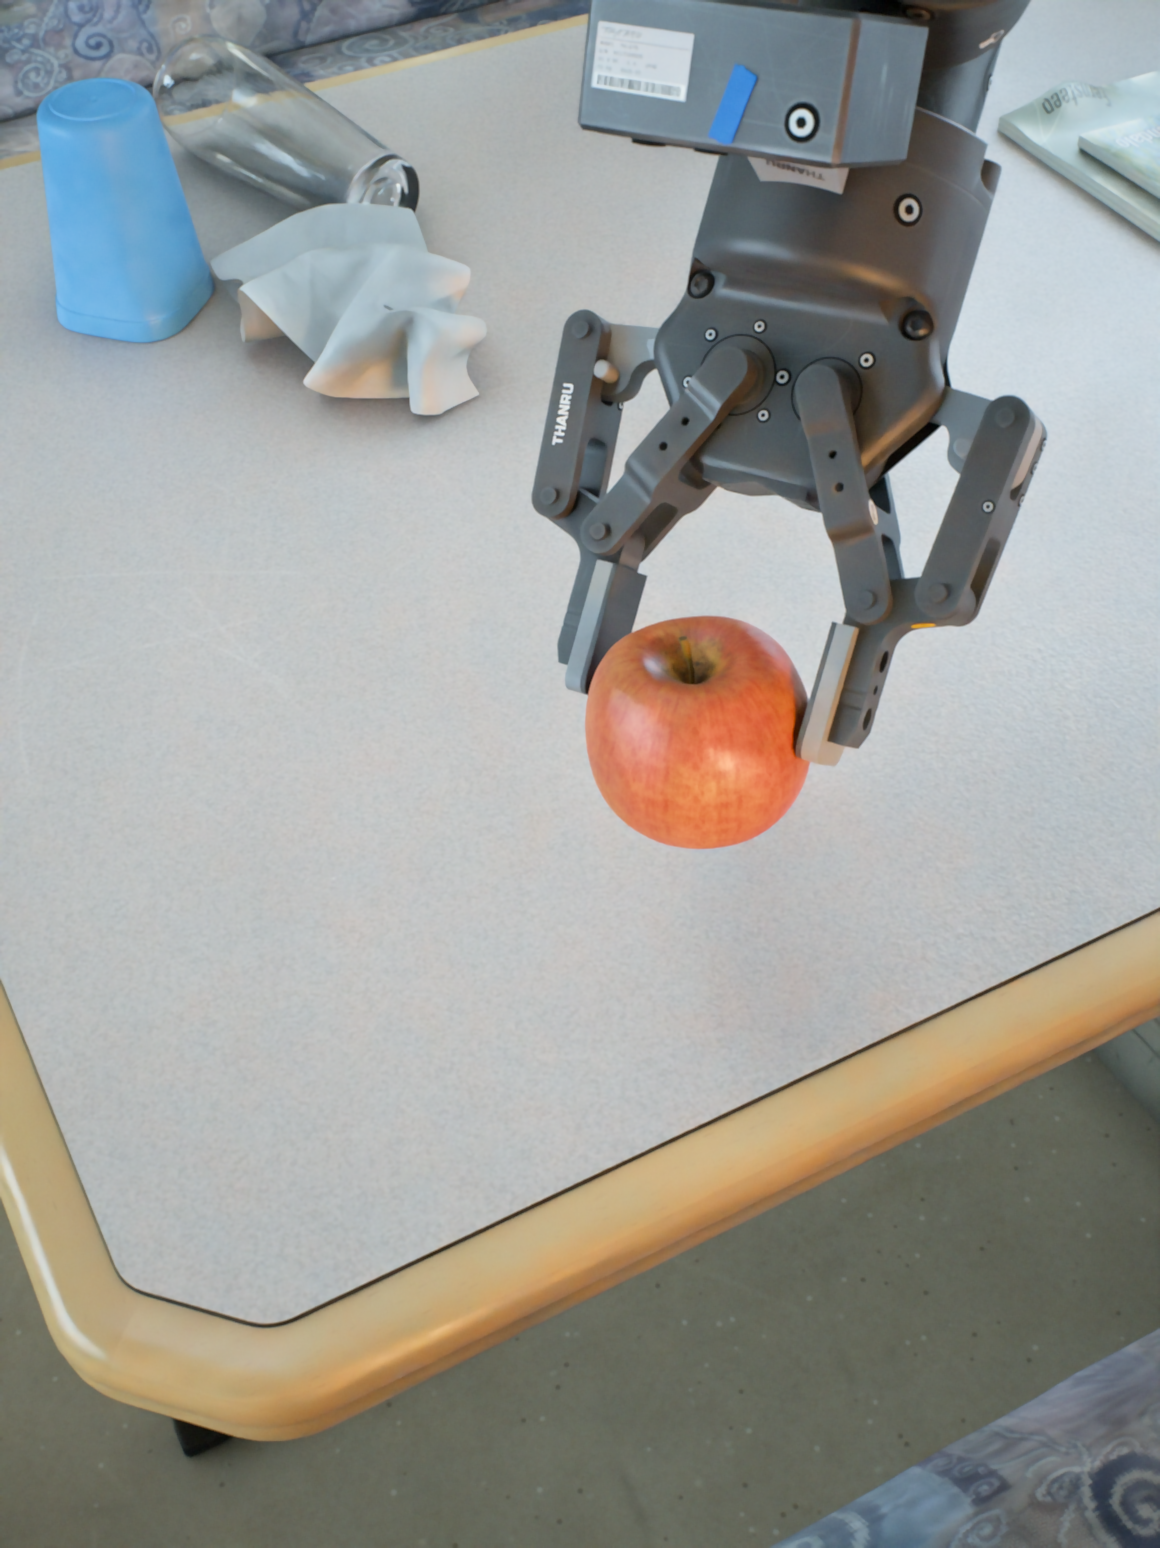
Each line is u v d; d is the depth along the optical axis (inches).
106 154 31.16
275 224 36.18
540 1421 47.88
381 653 27.47
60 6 59.49
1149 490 29.88
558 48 41.32
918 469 30.37
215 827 25.08
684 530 29.36
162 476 30.58
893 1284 50.41
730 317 20.01
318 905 24.10
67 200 31.84
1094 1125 53.82
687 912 23.91
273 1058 22.43
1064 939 23.50
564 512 20.76
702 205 36.41
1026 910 23.84
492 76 40.42
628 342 20.78
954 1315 49.75
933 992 22.95
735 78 16.14
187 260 33.39
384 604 28.24
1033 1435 30.35
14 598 28.48
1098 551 28.83
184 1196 21.12
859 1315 49.79
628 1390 48.43
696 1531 45.85
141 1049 22.55
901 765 25.68
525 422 31.46
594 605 20.53
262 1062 22.39
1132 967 23.28
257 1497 46.62
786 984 23.08
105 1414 48.21
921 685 26.79
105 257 32.36
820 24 15.67
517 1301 20.48
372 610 28.14
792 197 18.68
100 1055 22.50
